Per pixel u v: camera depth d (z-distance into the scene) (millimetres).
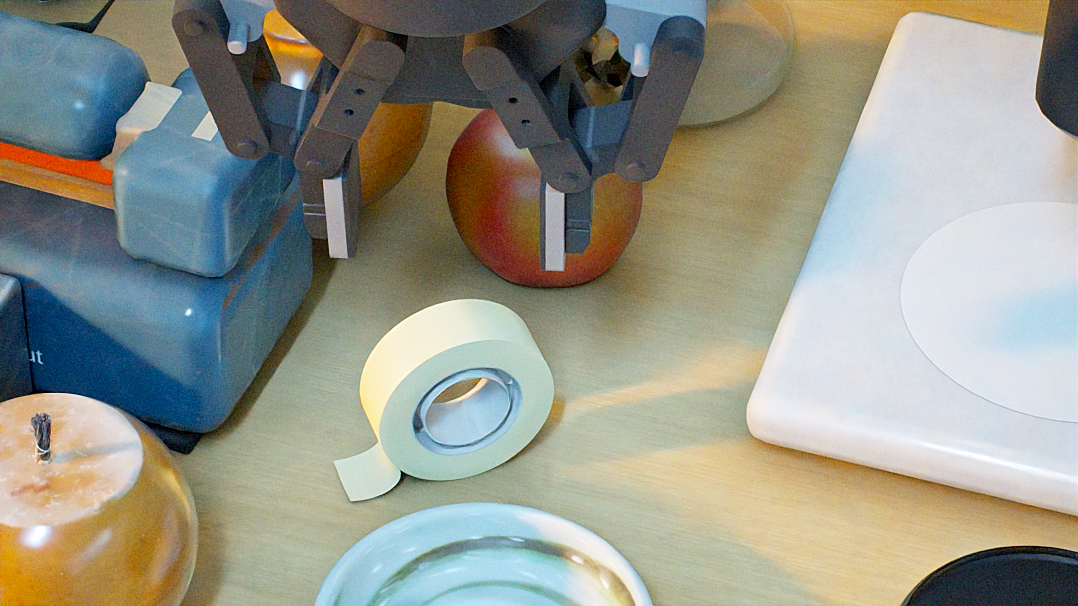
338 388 965
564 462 943
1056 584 795
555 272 980
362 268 1008
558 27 777
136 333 909
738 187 1045
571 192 827
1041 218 998
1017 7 1127
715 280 1008
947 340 953
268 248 931
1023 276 977
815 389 935
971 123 1035
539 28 778
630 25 784
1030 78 1055
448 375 906
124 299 907
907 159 1020
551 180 824
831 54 1102
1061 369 944
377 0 737
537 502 930
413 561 891
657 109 797
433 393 911
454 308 912
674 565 912
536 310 995
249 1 788
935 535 924
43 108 897
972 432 923
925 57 1062
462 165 977
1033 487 916
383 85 791
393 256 1013
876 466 931
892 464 927
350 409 958
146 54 1092
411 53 789
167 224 893
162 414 927
